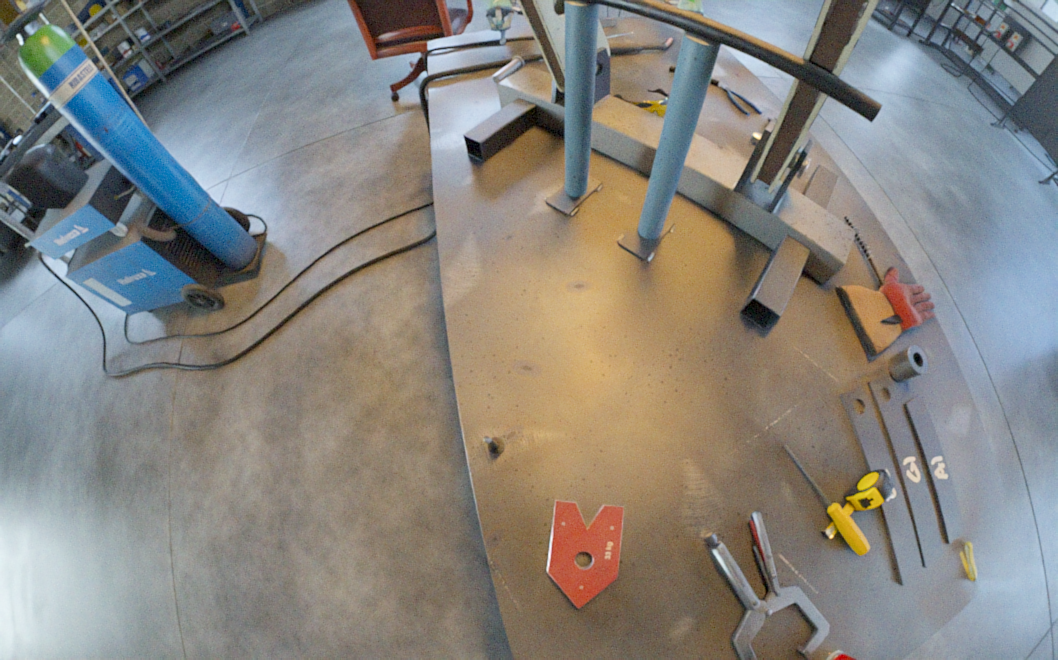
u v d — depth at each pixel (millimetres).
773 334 617
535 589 474
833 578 453
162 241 1148
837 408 561
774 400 571
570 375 596
